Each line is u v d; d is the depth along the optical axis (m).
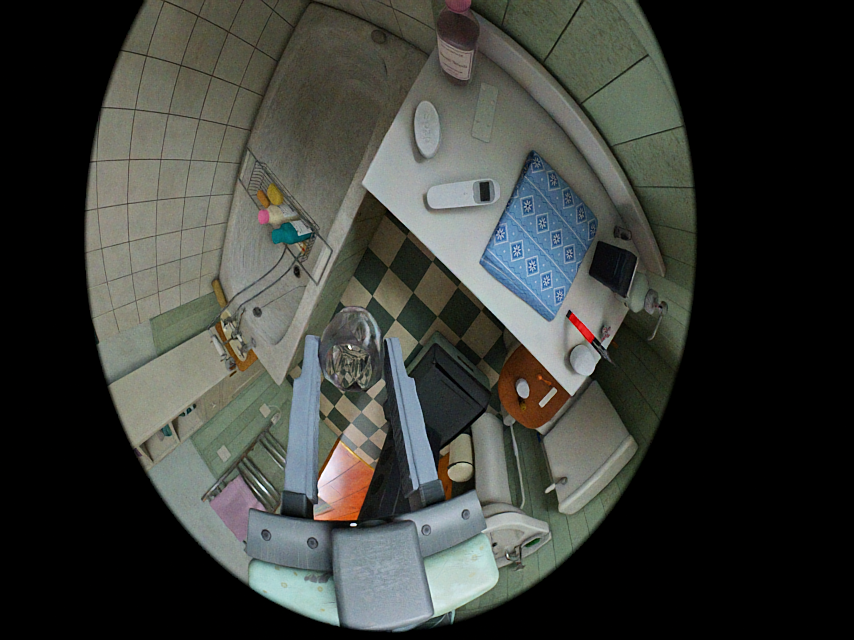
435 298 1.261
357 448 1.625
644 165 0.172
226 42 0.505
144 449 0.349
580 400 0.640
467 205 0.373
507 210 0.374
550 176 0.324
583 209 0.313
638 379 0.424
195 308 0.948
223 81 0.589
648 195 0.191
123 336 0.412
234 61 0.585
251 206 1.034
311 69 0.883
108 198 0.262
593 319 0.336
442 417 1.042
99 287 0.254
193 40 0.380
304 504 0.060
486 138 0.378
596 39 0.136
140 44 0.197
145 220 0.471
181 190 0.620
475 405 0.978
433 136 0.386
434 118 0.381
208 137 0.652
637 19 0.057
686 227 0.103
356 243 1.007
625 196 0.242
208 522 0.445
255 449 1.098
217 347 0.823
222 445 0.924
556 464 0.546
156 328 0.649
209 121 0.622
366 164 0.709
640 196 0.217
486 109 0.372
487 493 0.728
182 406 0.646
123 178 0.315
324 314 1.165
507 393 0.747
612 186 0.270
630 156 0.199
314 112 1.092
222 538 0.433
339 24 0.678
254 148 0.870
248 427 1.186
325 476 1.882
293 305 1.295
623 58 0.113
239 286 1.088
